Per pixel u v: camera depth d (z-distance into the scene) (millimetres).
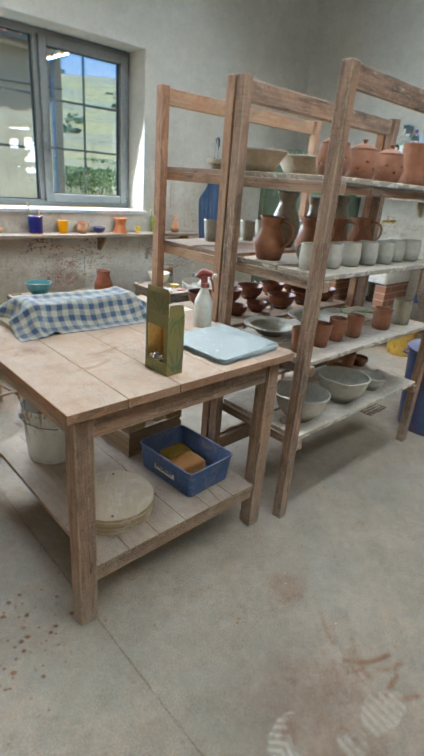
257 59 4505
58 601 1613
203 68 4145
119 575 1737
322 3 4749
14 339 1666
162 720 1285
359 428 2968
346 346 2086
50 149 3651
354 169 1811
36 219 3483
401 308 2468
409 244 2304
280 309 2619
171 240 2367
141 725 1269
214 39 4124
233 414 2248
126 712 1297
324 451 2674
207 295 1928
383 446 2779
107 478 1818
